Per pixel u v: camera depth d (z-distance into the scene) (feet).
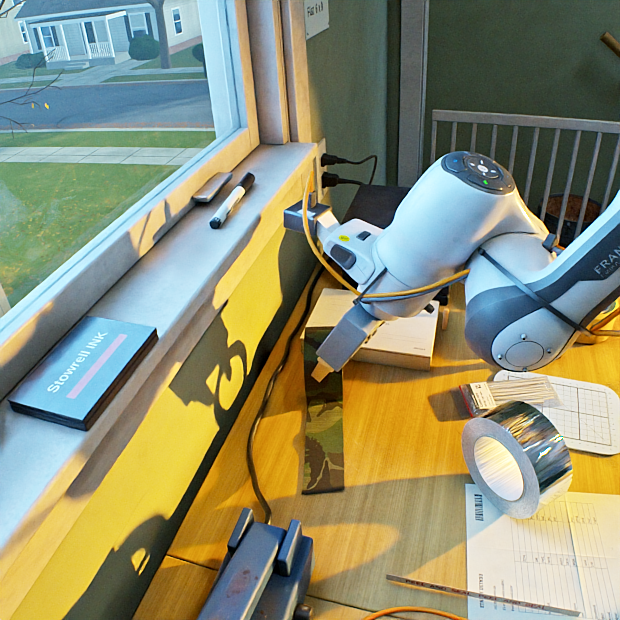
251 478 2.107
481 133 9.045
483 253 1.654
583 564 1.705
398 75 5.655
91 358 1.369
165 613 1.687
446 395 2.437
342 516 1.963
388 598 1.686
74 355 1.383
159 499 1.913
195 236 1.988
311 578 1.767
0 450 1.180
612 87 7.930
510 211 1.587
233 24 2.340
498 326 1.478
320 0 3.012
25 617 1.262
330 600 1.700
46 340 1.447
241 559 1.497
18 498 1.067
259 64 2.553
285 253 3.003
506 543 1.806
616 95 7.977
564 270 1.365
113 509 1.625
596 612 1.567
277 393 2.530
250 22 2.444
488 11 7.894
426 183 1.601
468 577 1.718
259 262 2.628
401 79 5.622
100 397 1.249
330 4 3.259
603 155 8.573
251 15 2.423
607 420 2.209
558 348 1.485
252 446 2.255
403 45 5.409
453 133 6.035
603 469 2.017
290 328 2.933
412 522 1.917
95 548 1.545
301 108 2.792
